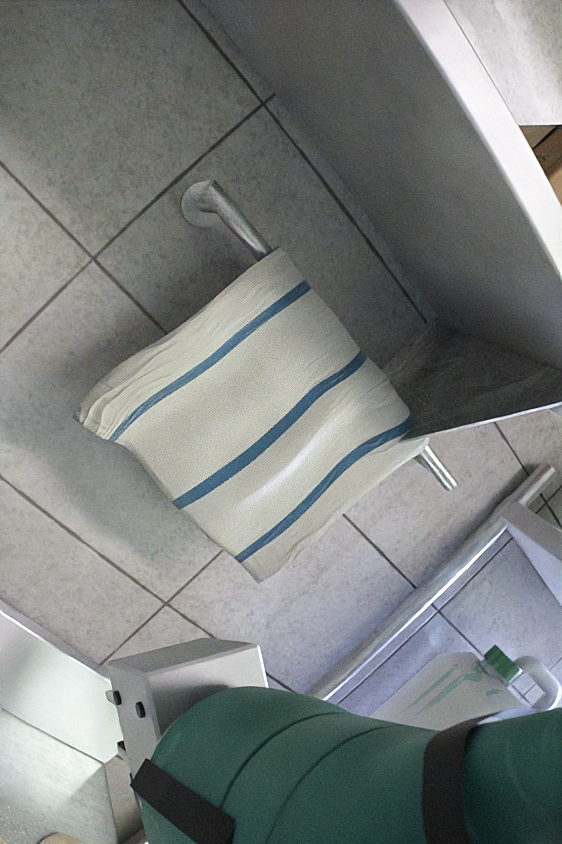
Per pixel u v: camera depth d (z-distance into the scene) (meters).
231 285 0.491
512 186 0.366
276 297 0.507
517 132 0.355
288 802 0.129
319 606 0.740
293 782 0.134
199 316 0.491
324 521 0.588
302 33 0.409
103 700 0.656
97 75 0.483
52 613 0.631
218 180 0.545
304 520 0.587
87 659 0.649
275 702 0.182
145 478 0.616
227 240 0.565
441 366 0.619
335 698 0.803
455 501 0.754
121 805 0.753
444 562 0.759
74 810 0.579
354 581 0.744
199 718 0.190
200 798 0.154
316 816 0.120
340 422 0.563
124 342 0.566
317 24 0.385
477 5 0.561
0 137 0.476
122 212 0.528
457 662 0.710
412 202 0.493
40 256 0.518
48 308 0.535
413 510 0.737
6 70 0.460
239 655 0.229
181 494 0.534
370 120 0.439
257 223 0.569
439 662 0.719
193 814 0.151
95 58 0.478
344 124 0.476
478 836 0.103
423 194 0.467
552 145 0.448
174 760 0.178
